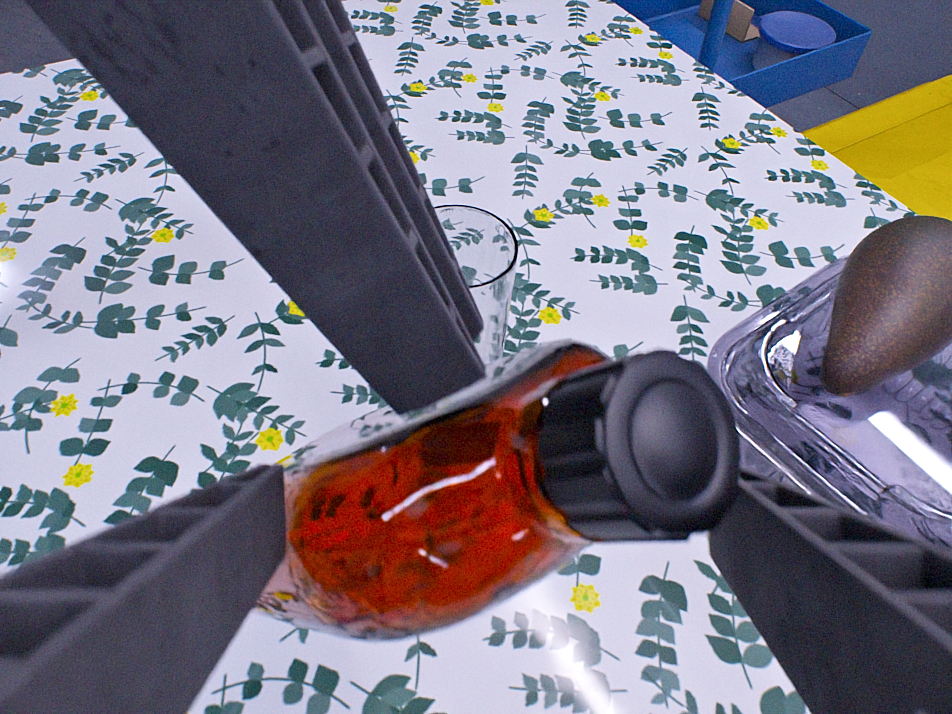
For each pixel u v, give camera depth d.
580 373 0.130
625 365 0.120
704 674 0.361
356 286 0.122
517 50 0.725
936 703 0.071
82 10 0.094
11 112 0.614
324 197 0.112
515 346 0.486
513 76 0.695
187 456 0.421
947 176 0.812
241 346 0.473
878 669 0.082
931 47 2.595
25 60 2.226
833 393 0.380
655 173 0.613
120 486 0.407
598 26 0.764
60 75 0.652
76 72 0.656
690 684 0.358
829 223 0.584
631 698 0.352
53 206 0.546
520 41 0.736
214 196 0.110
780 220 0.583
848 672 0.089
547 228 0.562
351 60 0.133
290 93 0.102
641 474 0.115
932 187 0.798
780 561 0.109
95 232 0.531
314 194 0.111
